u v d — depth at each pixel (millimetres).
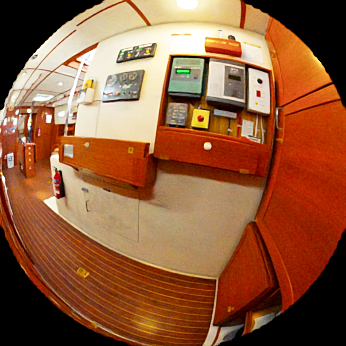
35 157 1960
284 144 466
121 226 972
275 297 217
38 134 2942
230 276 625
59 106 3311
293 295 97
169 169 796
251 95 552
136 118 791
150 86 735
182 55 574
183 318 466
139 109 777
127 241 991
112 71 774
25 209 960
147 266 948
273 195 514
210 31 556
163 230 881
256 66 487
